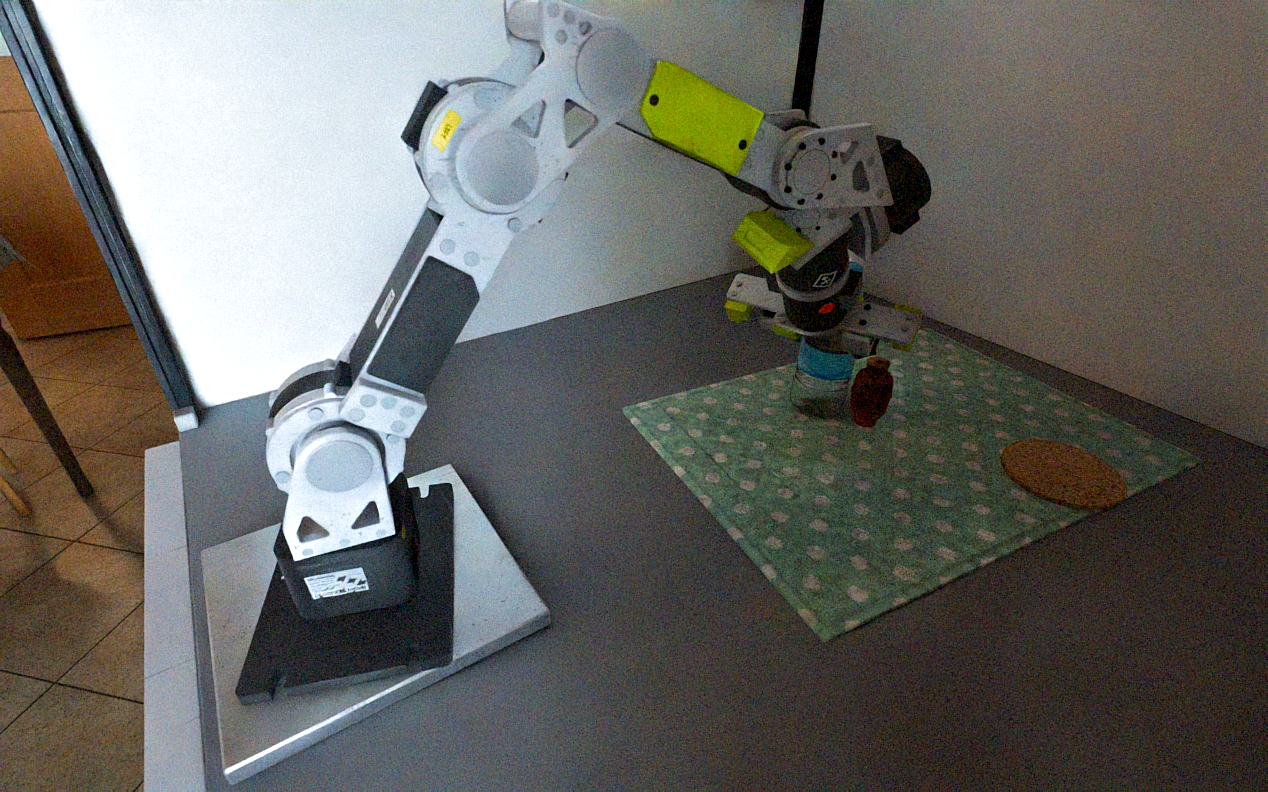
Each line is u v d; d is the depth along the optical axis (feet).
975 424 2.171
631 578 1.606
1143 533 1.737
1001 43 2.373
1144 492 1.884
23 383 5.117
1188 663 1.392
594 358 2.621
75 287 8.378
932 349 2.650
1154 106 2.053
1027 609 1.519
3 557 5.101
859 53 2.866
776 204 1.389
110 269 1.921
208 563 1.588
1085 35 2.152
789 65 3.070
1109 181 2.214
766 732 1.263
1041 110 2.326
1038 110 2.334
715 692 1.337
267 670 1.296
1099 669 1.380
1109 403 2.308
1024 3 2.274
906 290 3.014
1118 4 2.055
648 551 1.686
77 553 5.135
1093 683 1.352
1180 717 1.286
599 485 1.921
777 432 2.135
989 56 2.420
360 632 1.375
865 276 3.187
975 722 1.279
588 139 1.114
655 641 1.446
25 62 1.638
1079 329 2.430
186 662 1.415
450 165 1.095
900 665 1.391
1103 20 2.100
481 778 1.189
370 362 1.191
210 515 1.813
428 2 2.128
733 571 1.625
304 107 2.066
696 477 1.931
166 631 1.486
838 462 1.992
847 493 1.864
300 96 2.047
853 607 1.509
